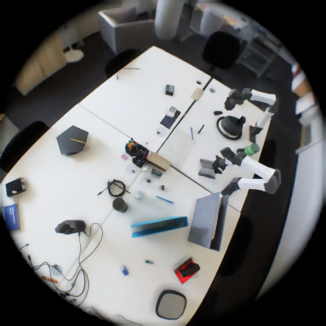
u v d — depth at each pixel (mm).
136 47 2226
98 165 1041
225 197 782
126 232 899
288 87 3240
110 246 854
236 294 1460
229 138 1330
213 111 1426
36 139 1057
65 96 2064
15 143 925
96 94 1270
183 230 957
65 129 1099
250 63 2953
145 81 1419
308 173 1906
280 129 2561
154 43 2893
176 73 1538
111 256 834
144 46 2289
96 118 1178
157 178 1059
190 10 4026
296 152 2404
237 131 1269
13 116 1810
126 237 888
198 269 797
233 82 2814
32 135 1019
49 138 1051
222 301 1415
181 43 3055
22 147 986
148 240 902
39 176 941
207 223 762
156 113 1294
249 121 1466
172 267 863
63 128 1099
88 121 1156
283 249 1583
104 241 858
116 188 1003
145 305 758
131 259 846
